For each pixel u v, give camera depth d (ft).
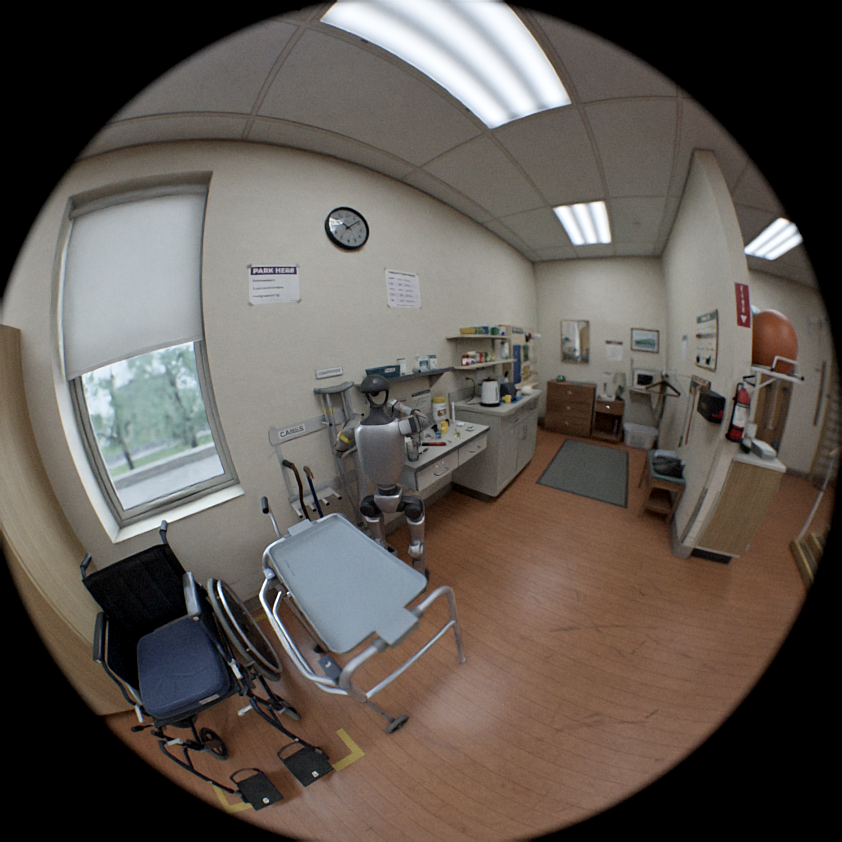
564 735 1.150
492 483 6.807
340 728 1.688
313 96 1.371
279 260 3.270
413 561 4.221
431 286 5.912
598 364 10.245
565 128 1.886
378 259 4.651
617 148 1.821
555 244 8.042
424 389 6.360
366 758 1.246
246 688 1.315
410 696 2.291
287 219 3.104
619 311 8.600
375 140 2.816
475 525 6.246
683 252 3.409
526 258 10.278
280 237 3.141
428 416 6.562
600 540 4.713
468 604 3.963
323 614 1.549
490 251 7.733
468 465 7.297
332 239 3.768
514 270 9.329
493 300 8.243
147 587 1.547
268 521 3.930
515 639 3.039
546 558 4.693
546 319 11.582
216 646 1.446
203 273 2.450
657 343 7.609
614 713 1.115
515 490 7.554
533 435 8.571
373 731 1.695
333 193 3.493
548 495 6.984
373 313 4.872
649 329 7.706
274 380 3.722
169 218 1.826
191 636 1.530
